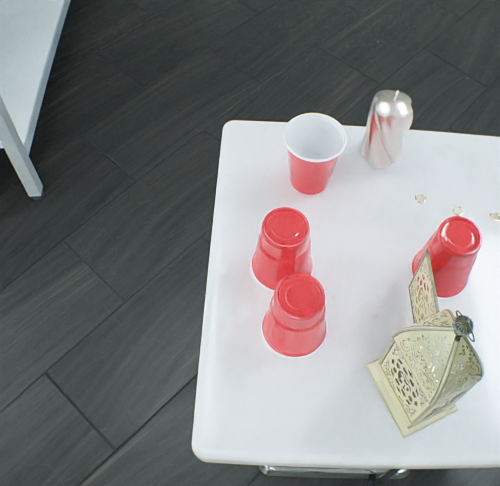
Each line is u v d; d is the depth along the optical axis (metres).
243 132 1.012
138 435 1.501
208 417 0.768
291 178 0.937
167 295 1.705
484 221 0.917
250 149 0.993
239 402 0.778
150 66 2.186
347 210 0.929
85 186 1.905
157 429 1.509
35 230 1.822
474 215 0.923
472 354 0.616
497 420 0.755
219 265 0.882
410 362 0.666
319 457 0.740
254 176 0.964
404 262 0.881
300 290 0.746
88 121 2.049
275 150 0.991
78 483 1.434
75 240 1.802
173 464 1.462
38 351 1.618
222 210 0.931
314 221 0.919
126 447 1.484
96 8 2.384
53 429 1.506
